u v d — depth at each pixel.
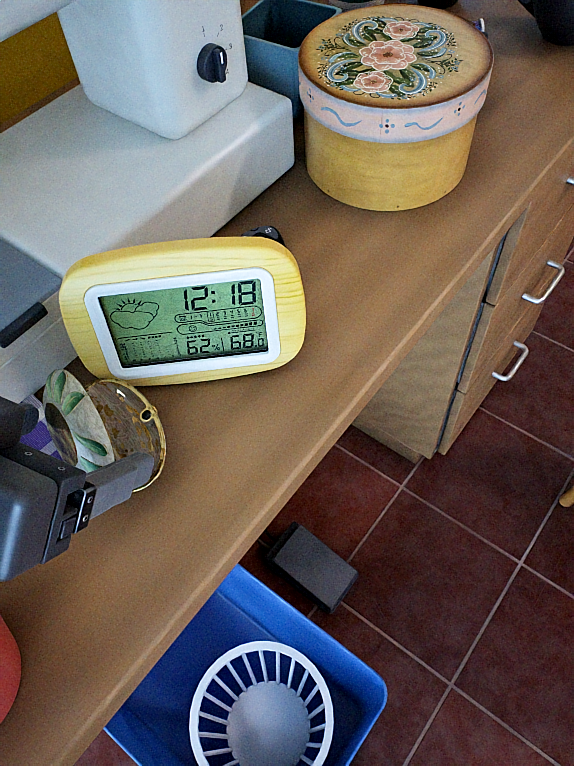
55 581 0.405
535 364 1.394
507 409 1.333
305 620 0.876
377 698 0.866
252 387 0.482
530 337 1.437
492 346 1.007
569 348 1.416
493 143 0.635
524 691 1.032
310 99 0.535
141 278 0.412
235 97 0.560
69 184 0.511
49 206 0.497
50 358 0.481
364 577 1.149
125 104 0.530
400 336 0.503
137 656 0.377
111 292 0.415
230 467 0.445
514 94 0.680
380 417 1.227
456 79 0.514
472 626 1.093
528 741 0.994
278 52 0.596
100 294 0.416
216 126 0.547
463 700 1.029
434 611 1.110
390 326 0.509
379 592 1.132
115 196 0.500
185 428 0.464
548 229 0.883
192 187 0.516
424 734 1.006
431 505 1.222
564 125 0.646
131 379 0.472
